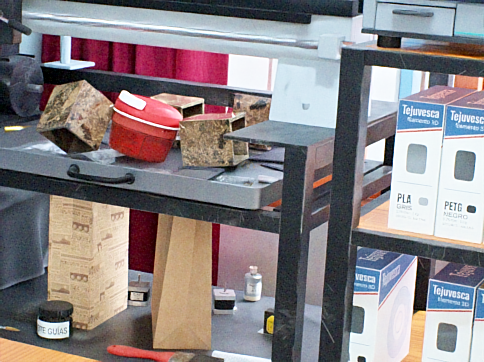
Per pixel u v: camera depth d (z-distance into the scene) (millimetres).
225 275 2900
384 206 2053
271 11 2106
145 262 2850
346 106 1852
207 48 2187
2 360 800
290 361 1994
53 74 2717
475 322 1878
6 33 2287
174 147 2414
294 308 1972
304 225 1949
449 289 1887
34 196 2614
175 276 2264
